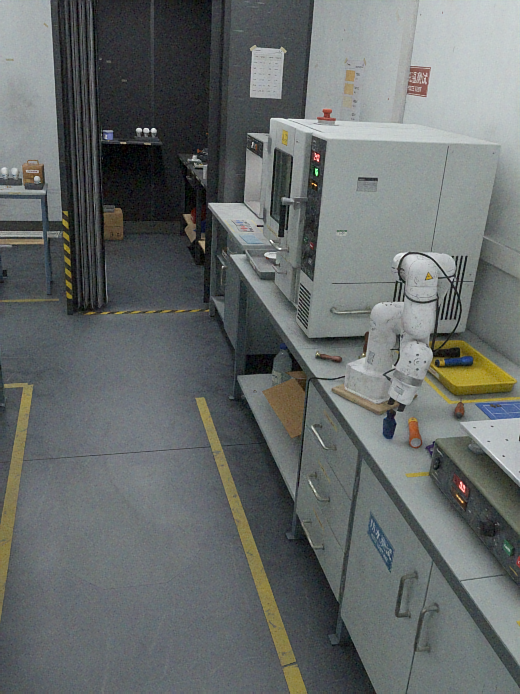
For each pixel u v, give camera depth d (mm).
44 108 6226
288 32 4300
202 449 3205
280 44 4317
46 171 6446
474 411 1994
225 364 4099
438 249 2352
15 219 6553
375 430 1856
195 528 2671
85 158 4425
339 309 2355
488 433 1517
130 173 6626
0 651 2078
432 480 1648
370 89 3483
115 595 2319
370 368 1991
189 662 2083
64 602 2276
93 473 2971
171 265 5917
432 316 1710
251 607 2306
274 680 2042
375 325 1938
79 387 3709
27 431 3258
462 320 2493
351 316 2377
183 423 3419
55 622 2195
